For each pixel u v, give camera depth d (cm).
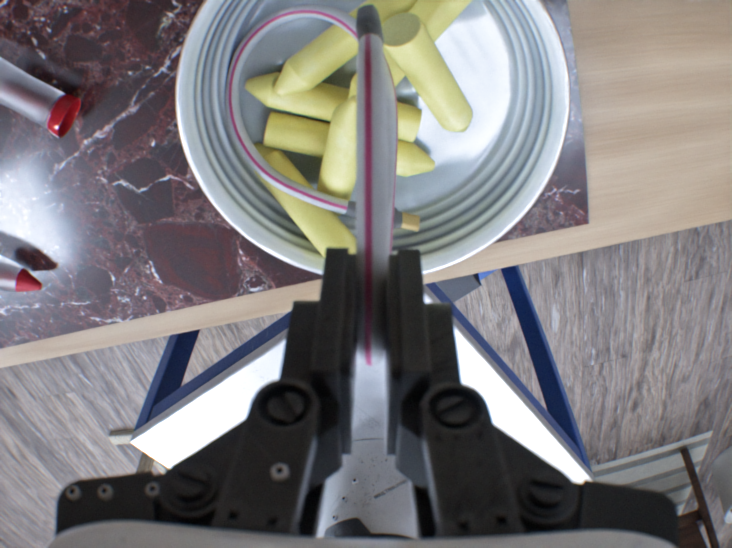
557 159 23.9
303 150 26.5
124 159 28.5
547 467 8.7
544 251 32.5
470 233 27.3
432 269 27.5
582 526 8.0
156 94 26.4
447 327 11.5
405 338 10.1
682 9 23.2
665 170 29.0
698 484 160.5
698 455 179.5
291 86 23.5
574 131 27.7
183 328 36.0
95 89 26.0
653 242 124.4
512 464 8.8
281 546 6.5
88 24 23.8
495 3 22.9
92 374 151.3
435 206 29.6
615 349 145.1
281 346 47.1
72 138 27.6
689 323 140.1
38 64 24.8
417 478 10.1
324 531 50.1
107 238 31.6
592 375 150.9
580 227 31.5
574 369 149.3
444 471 8.2
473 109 26.8
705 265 128.3
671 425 167.4
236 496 7.7
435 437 8.7
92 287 33.7
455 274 33.5
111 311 34.9
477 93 26.3
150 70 25.6
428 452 8.5
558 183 29.6
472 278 91.9
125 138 27.8
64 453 177.2
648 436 170.2
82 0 23.0
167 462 57.8
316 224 26.3
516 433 54.3
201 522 8.1
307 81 23.3
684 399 159.6
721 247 124.9
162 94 26.5
